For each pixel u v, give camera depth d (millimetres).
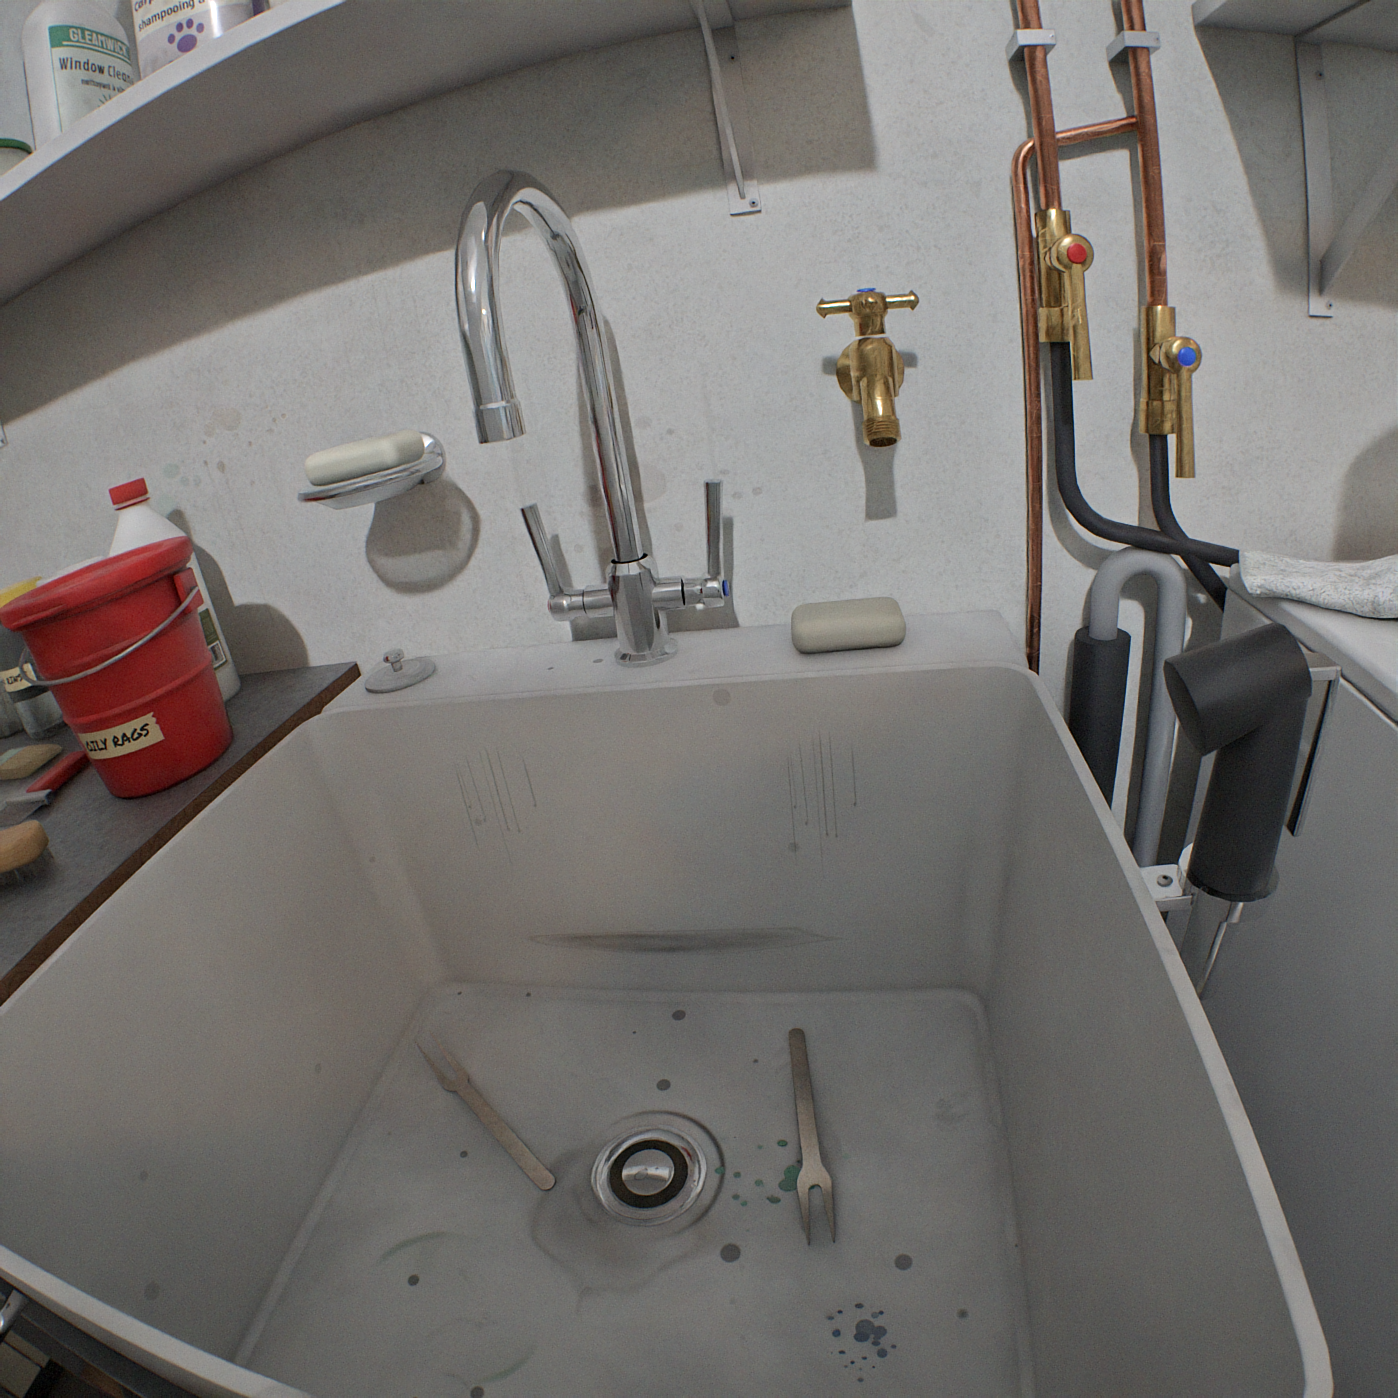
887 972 655
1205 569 537
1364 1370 263
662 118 488
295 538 693
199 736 550
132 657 489
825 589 647
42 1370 698
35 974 343
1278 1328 148
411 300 575
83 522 718
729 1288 445
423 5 341
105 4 448
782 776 590
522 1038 675
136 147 396
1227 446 535
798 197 505
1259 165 429
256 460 660
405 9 340
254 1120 482
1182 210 460
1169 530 531
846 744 571
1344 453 515
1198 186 448
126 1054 390
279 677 741
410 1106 611
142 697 502
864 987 666
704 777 601
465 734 618
